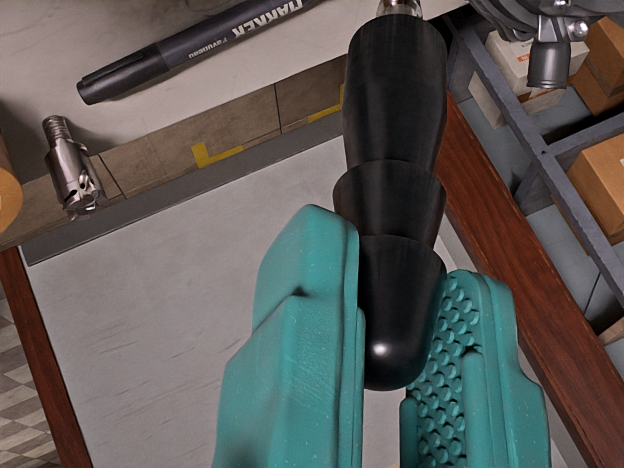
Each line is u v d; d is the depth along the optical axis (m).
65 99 0.406
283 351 0.131
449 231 1.970
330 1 0.431
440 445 0.157
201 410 1.926
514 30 0.395
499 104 1.775
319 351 0.134
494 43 1.889
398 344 0.153
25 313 2.011
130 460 1.888
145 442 1.903
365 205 0.173
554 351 1.716
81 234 2.084
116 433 1.912
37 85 0.387
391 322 0.154
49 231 2.090
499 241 1.809
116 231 2.098
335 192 0.183
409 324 0.155
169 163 2.052
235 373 0.149
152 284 2.043
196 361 1.970
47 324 2.012
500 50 1.877
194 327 2.000
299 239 0.154
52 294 2.040
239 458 0.130
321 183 2.134
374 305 0.156
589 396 1.680
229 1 0.394
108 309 2.022
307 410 0.126
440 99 0.197
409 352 0.153
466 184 1.861
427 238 0.172
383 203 0.171
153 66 0.391
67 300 2.033
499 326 0.160
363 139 0.187
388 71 0.195
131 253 2.075
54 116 0.412
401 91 0.191
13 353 2.731
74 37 0.369
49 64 0.378
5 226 0.395
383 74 0.195
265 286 0.162
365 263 0.161
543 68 0.416
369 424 1.905
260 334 0.144
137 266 2.062
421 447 0.161
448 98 1.945
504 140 2.167
